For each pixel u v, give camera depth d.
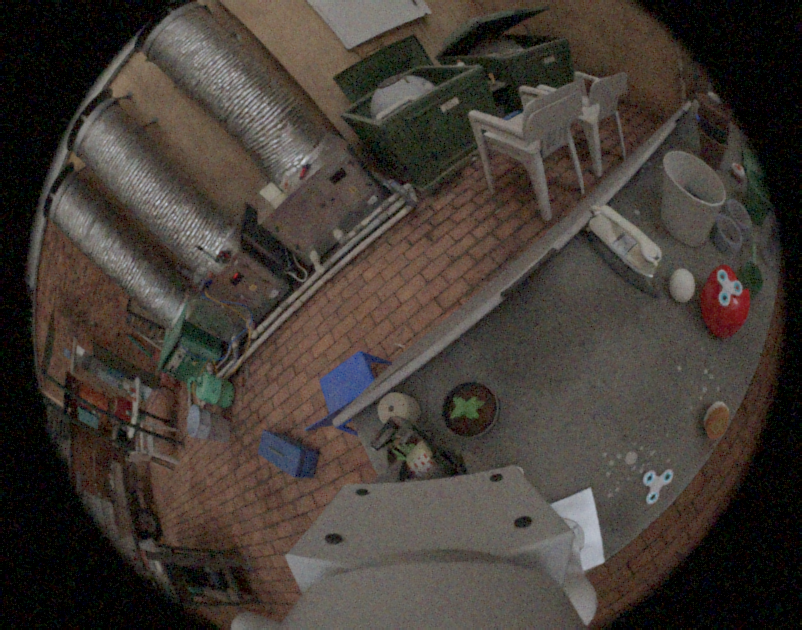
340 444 1.533
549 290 0.575
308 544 0.065
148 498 2.542
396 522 0.083
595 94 0.977
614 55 1.267
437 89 1.636
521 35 1.848
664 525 0.498
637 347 0.421
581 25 1.233
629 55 1.101
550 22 1.503
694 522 0.369
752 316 0.238
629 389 0.398
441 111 1.783
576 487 0.365
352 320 1.943
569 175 1.640
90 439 2.523
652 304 0.434
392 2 1.618
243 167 2.605
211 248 2.246
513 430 0.482
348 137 2.751
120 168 1.250
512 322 0.586
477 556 0.050
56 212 0.832
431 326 1.635
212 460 2.024
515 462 0.448
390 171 2.613
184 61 1.031
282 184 2.002
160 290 2.297
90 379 2.617
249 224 2.455
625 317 0.460
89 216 1.302
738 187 0.311
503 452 0.469
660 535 0.478
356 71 2.147
